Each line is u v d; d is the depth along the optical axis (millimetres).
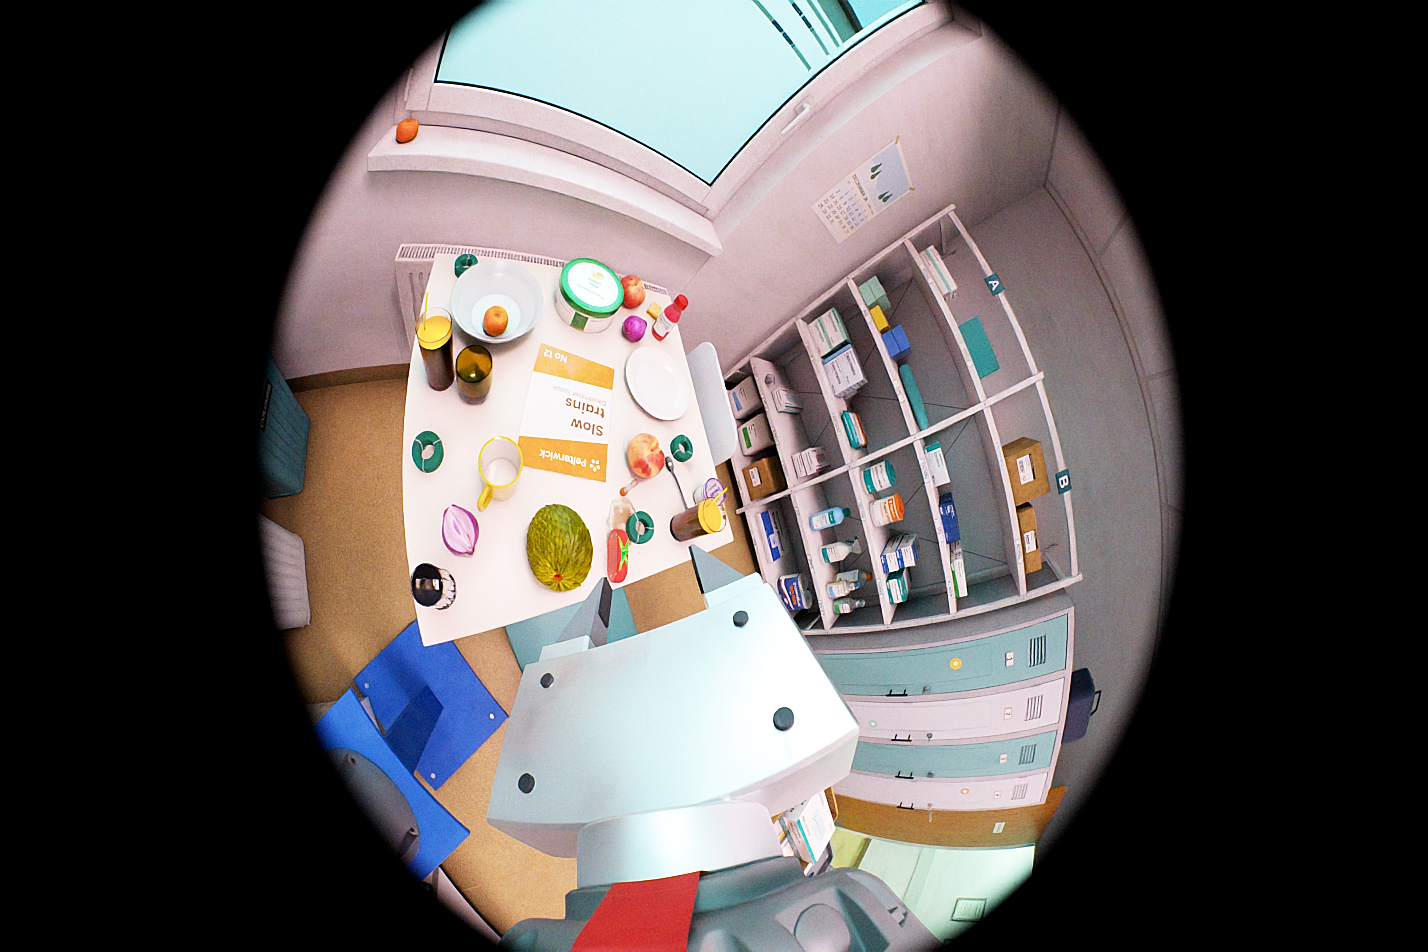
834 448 1799
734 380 2162
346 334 374
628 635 798
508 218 529
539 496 498
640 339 775
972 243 754
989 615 871
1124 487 468
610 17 216
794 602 1722
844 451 1357
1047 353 786
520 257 625
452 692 601
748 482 1892
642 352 769
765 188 777
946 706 890
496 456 435
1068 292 611
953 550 1138
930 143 547
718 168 750
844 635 1463
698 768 54
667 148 633
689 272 1045
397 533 623
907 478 1467
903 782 990
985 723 725
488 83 222
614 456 644
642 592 1324
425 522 325
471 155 304
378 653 432
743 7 250
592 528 560
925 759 922
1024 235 723
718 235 955
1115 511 515
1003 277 890
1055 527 816
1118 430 490
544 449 525
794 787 53
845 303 1556
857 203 849
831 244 1067
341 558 405
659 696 76
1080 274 521
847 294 1469
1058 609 559
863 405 1627
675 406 811
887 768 1077
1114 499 522
